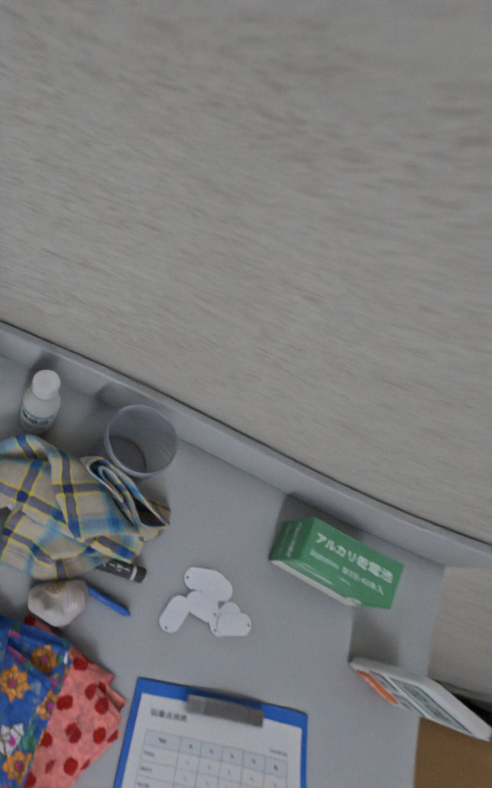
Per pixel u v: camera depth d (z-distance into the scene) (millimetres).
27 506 408
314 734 418
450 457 331
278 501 481
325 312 262
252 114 191
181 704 421
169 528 471
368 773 410
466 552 420
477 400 276
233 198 225
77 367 461
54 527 405
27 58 210
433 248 210
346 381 306
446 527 421
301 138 191
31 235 325
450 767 820
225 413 428
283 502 481
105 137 226
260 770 405
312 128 188
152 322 357
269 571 460
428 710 382
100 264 322
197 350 361
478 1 155
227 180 218
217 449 473
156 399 445
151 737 412
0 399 506
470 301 225
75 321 411
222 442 453
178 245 270
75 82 209
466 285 220
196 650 439
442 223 201
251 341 318
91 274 338
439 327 242
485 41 160
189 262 279
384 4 159
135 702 422
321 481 426
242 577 458
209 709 410
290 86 180
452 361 258
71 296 377
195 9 174
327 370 305
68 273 349
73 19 191
